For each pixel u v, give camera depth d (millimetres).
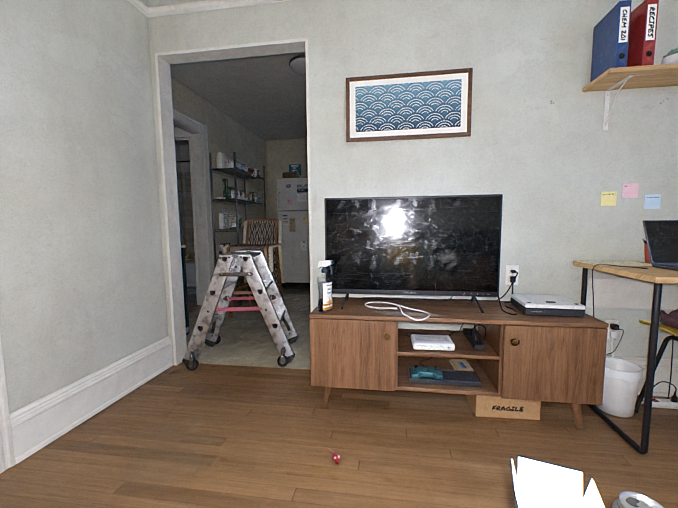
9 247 1295
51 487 1185
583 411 1634
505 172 1797
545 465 516
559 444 1390
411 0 1784
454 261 1663
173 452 1364
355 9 1832
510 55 1737
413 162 1866
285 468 1267
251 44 1938
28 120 1361
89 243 1637
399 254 1702
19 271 1331
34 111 1383
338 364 1580
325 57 1882
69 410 1523
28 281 1364
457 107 1791
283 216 4883
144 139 1996
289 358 2223
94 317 1667
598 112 1702
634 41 1514
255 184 5177
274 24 1907
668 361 1758
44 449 1390
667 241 1490
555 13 1687
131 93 1895
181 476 1231
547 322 1416
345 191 1940
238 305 3934
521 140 1770
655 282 1213
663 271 1345
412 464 1282
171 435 1476
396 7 1799
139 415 1637
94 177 1663
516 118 1763
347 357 1570
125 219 1857
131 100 1896
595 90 1685
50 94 1448
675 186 1682
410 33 1801
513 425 1525
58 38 1481
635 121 1680
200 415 1631
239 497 1133
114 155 1782
